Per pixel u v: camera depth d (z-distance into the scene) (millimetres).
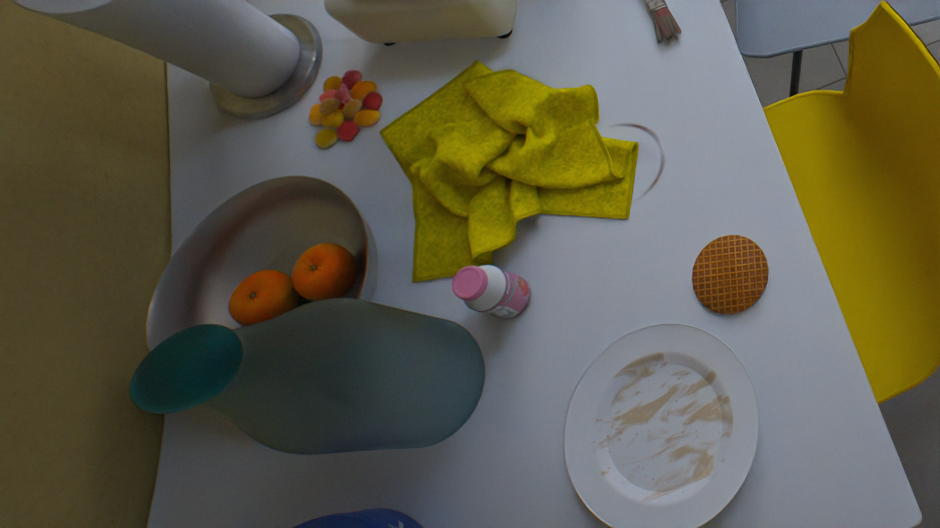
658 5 1001
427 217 908
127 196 890
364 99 965
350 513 733
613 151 925
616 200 908
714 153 929
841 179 1203
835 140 1219
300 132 963
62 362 782
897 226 1155
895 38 958
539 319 859
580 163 922
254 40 918
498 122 915
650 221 899
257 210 883
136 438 812
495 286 796
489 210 897
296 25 1013
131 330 839
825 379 822
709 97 959
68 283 807
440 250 892
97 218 852
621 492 773
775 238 884
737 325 848
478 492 790
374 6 907
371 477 799
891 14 925
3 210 791
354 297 874
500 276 806
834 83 1763
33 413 757
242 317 825
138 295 858
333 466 805
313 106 965
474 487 792
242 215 874
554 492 787
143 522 800
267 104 967
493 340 852
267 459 811
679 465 789
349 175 937
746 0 1342
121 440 801
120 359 821
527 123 901
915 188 1116
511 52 996
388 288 879
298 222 901
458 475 797
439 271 882
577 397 808
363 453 809
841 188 1200
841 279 1147
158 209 918
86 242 834
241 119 974
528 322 858
